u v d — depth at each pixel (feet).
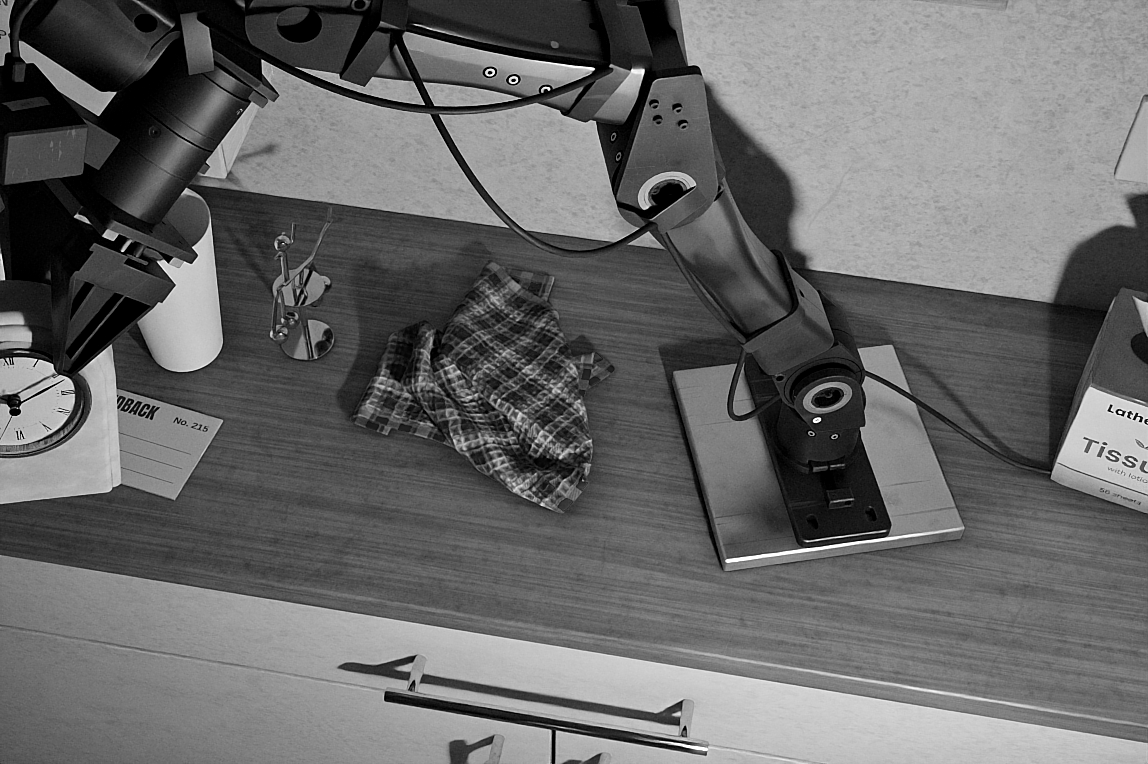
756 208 4.513
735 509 4.042
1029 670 3.824
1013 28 3.892
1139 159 4.099
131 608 4.260
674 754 4.363
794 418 3.976
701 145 3.079
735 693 4.038
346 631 4.147
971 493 4.154
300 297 4.250
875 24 3.955
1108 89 3.983
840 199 4.430
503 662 4.127
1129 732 3.767
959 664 3.831
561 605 3.917
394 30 2.752
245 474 4.154
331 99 4.477
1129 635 3.890
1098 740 3.899
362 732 4.605
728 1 3.979
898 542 4.013
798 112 4.216
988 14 3.874
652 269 4.649
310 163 4.691
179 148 2.874
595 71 2.932
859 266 4.620
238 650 4.341
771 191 4.452
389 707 4.448
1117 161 4.154
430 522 4.068
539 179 4.576
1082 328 4.529
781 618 3.904
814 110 4.201
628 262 4.665
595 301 4.564
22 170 2.670
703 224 3.308
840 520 3.986
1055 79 3.988
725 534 3.993
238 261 4.641
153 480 4.128
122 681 4.625
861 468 4.090
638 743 4.034
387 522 4.066
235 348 4.429
